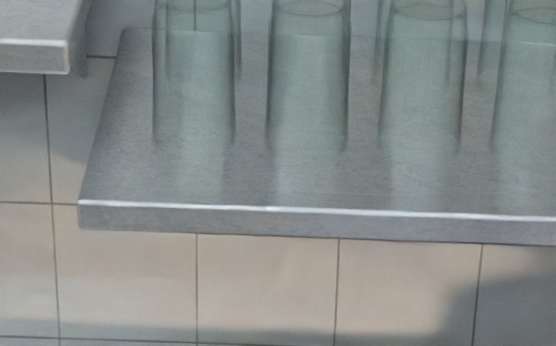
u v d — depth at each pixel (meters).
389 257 1.439
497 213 1.069
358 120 1.187
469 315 1.468
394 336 1.482
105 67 1.351
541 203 1.083
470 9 1.317
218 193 1.082
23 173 1.405
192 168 1.113
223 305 1.469
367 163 1.127
